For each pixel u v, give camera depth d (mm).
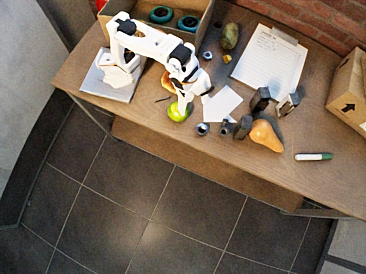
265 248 1285
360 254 943
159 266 1230
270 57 703
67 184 1327
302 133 641
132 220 1297
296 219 1341
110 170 1370
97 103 633
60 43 1039
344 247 1088
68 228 1252
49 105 1188
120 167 1379
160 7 713
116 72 621
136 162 1393
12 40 728
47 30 896
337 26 687
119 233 1270
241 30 734
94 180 1347
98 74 641
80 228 1259
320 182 603
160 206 1329
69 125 1432
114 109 631
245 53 701
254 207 1354
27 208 1259
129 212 1309
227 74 679
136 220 1298
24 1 692
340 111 634
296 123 649
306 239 1306
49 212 1268
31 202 1273
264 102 587
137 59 550
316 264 1258
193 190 1365
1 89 781
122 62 511
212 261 1253
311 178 606
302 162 617
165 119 630
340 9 616
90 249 1228
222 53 700
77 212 1285
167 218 1312
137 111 632
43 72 1018
